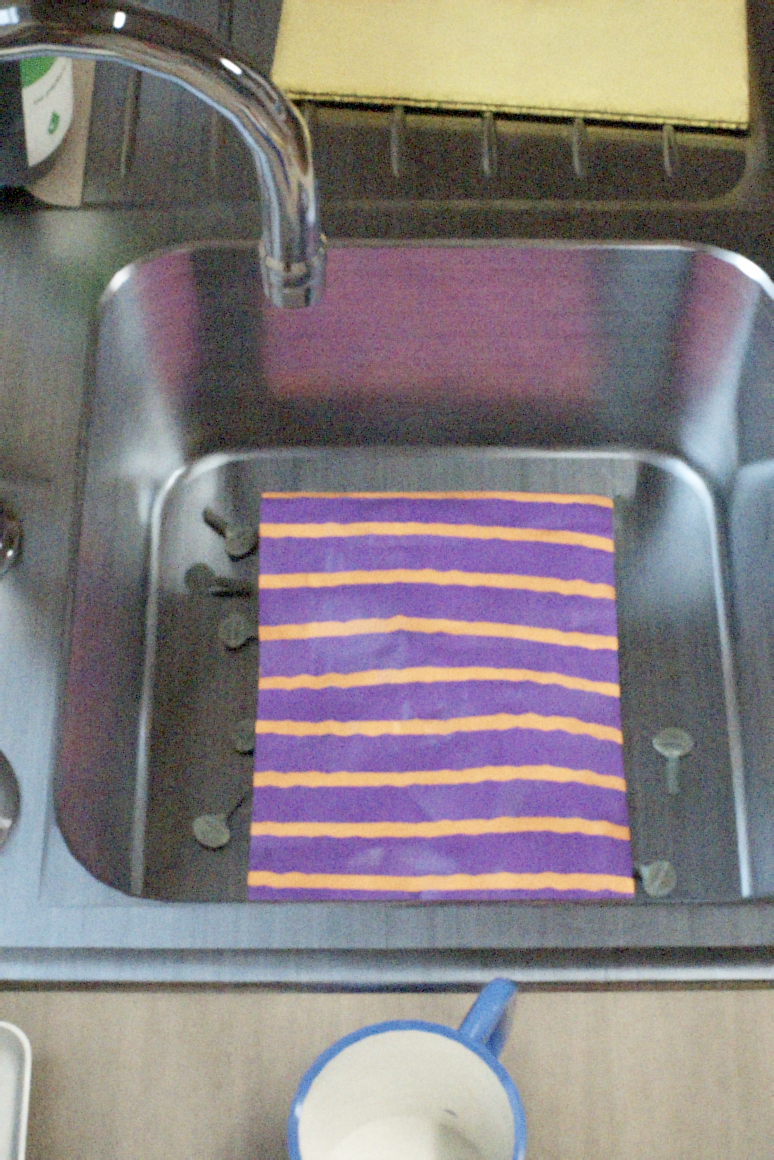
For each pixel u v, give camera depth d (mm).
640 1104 823
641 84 1089
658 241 1041
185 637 1102
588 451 1160
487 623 1090
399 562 1100
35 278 1028
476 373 1115
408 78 1090
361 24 1111
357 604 1091
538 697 1064
